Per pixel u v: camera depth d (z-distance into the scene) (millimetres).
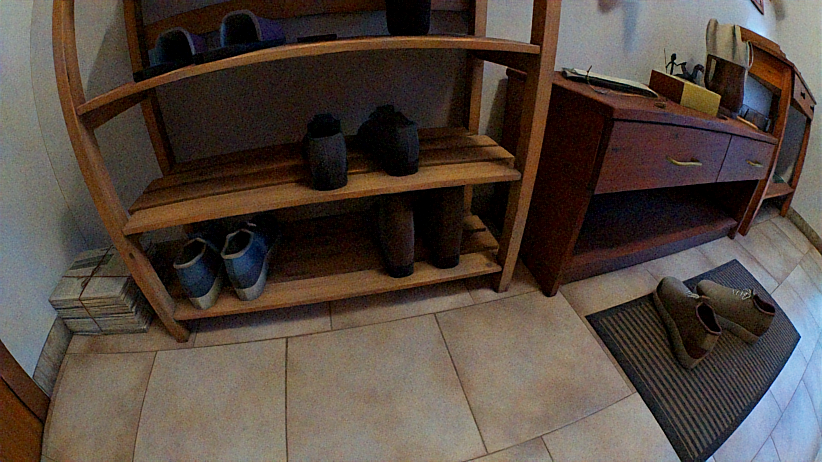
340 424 514
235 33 489
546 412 518
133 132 620
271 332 674
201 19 511
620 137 489
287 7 550
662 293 671
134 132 621
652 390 515
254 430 492
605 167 521
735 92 573
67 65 266
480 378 586
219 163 653
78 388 481
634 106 465
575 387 553
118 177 668
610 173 532
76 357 547
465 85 749
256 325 688
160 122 604
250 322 694
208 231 711
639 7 687
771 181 989
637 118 464
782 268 762
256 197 516
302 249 773
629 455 425
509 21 683
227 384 563
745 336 548
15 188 407
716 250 874
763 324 498
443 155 641
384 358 628
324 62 663
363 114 759
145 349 606
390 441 491
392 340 664
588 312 704
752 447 329
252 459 449
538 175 720
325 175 504
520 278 806
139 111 598
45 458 288
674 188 1076
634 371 557
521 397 548
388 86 730
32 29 298
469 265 721
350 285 675
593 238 806
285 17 562
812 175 815
